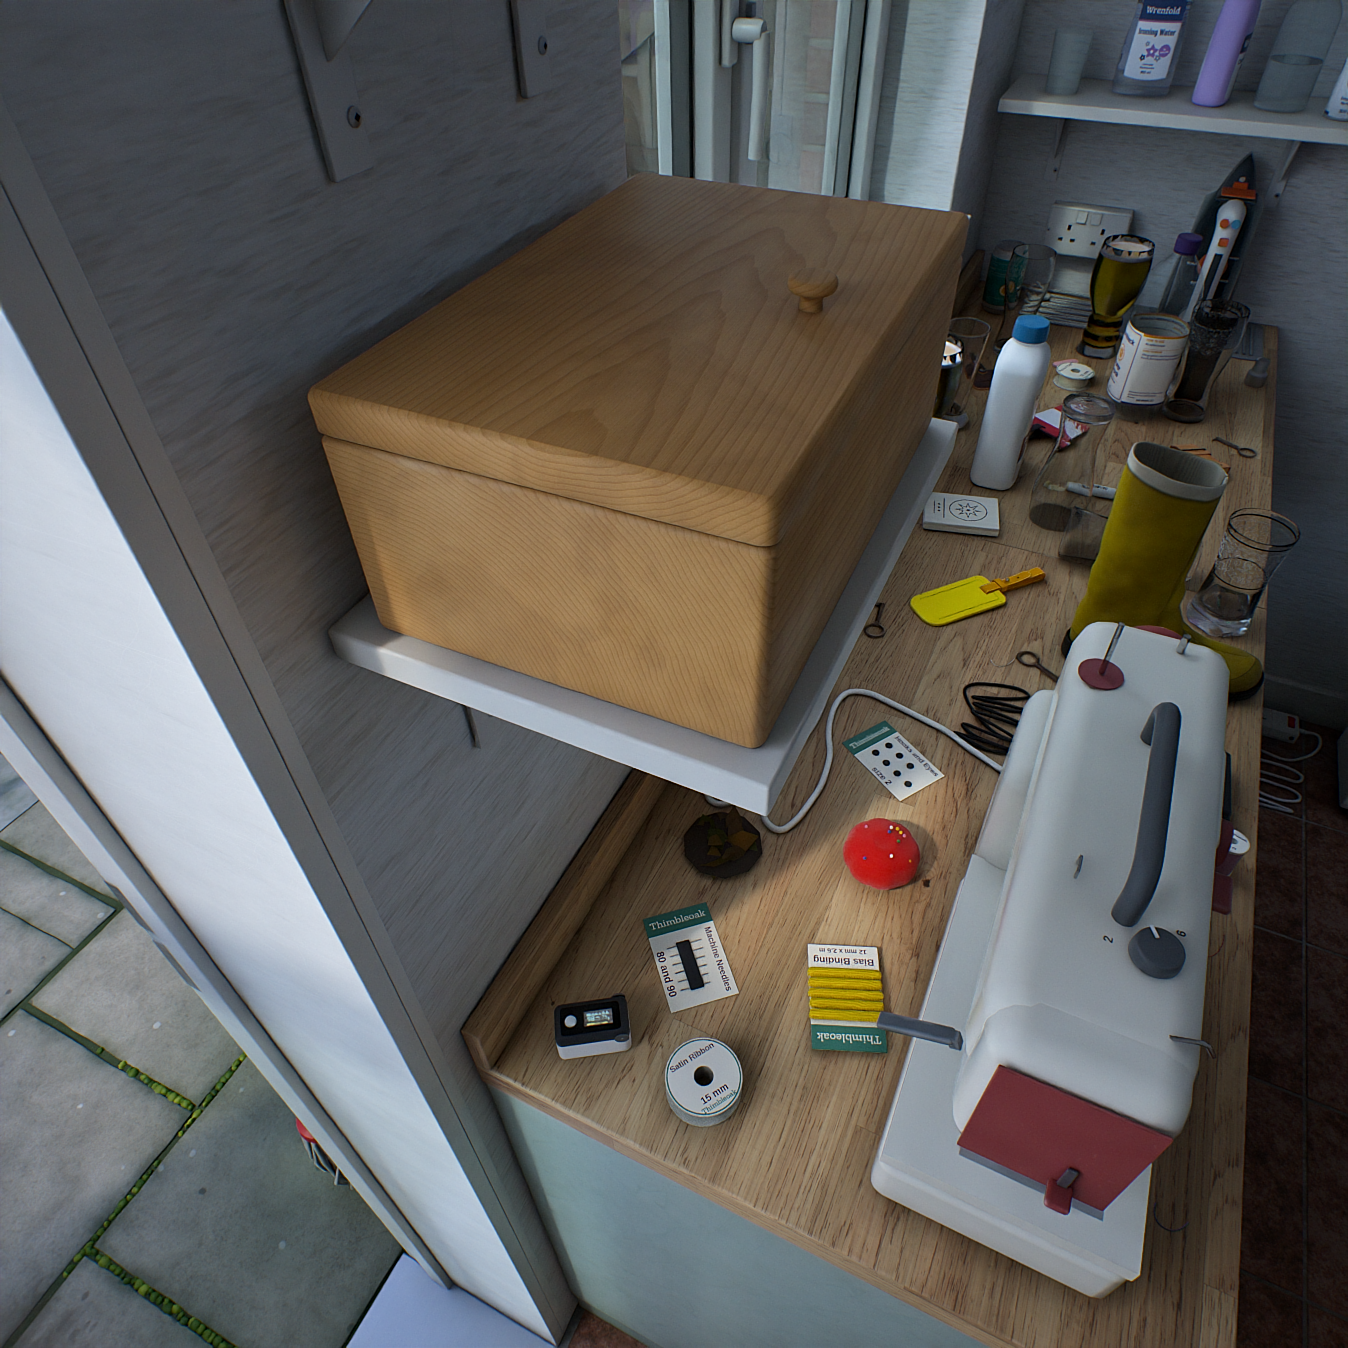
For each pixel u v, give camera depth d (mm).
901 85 1448
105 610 387
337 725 482
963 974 723
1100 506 1323
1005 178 1777
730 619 342
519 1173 968
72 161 286
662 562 338
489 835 677
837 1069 757
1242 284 1718
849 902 868
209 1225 1484
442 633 428
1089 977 506
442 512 372
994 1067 498
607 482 324
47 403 302
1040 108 1514
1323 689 2160
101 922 1886
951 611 1156
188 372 343
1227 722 1022
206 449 360
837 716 1039
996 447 1309
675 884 885
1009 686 1063
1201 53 1535
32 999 1767
